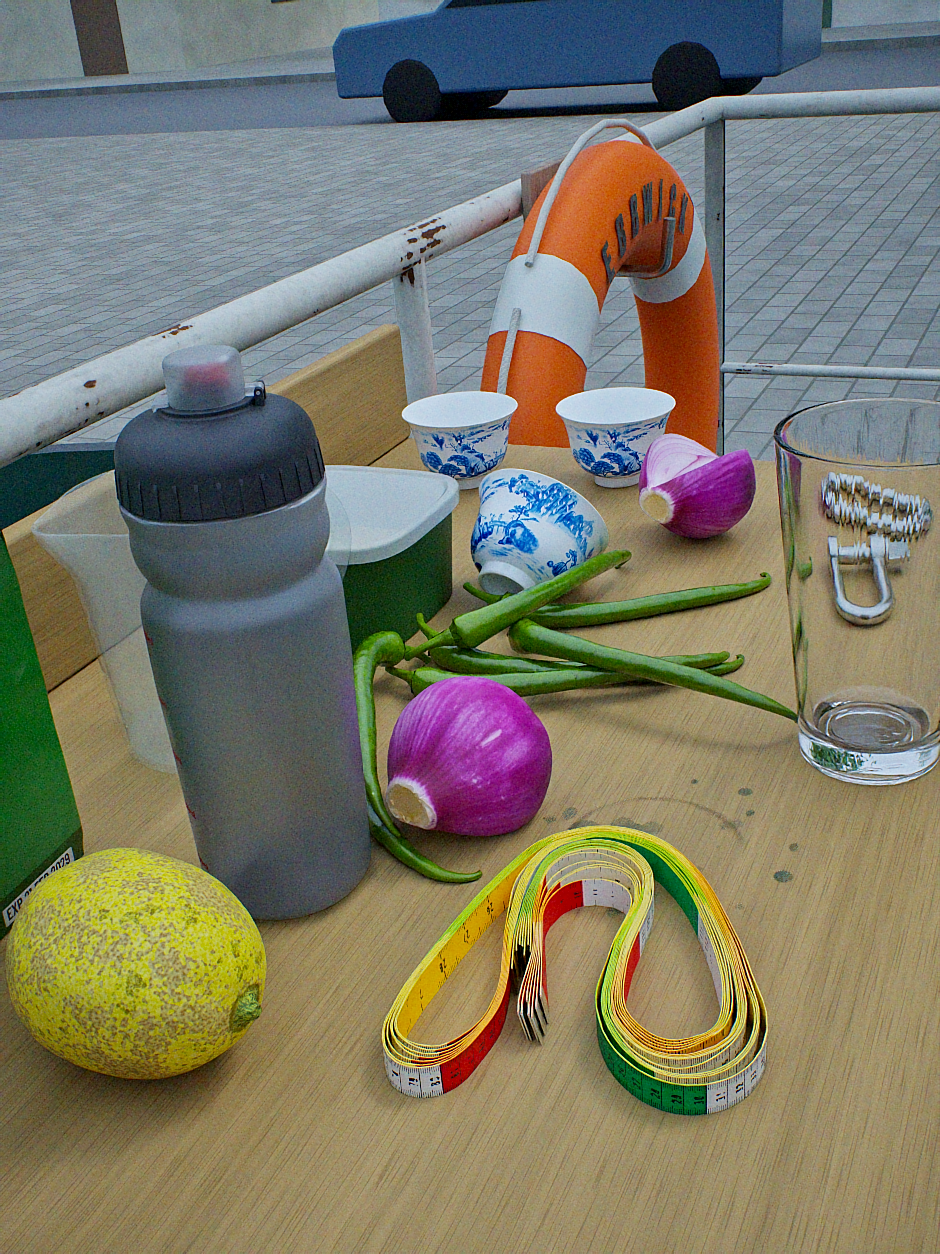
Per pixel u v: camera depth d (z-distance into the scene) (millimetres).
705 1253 373
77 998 413
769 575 761
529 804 552
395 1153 413
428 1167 407
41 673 531
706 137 1935
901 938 483
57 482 2544
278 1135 424
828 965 473
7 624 510
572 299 1165
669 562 798
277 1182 407
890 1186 387
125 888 428
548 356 1147
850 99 1831
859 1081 424
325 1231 390
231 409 444
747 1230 378
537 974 465
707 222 1987
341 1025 466
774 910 502
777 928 493
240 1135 425
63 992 415
